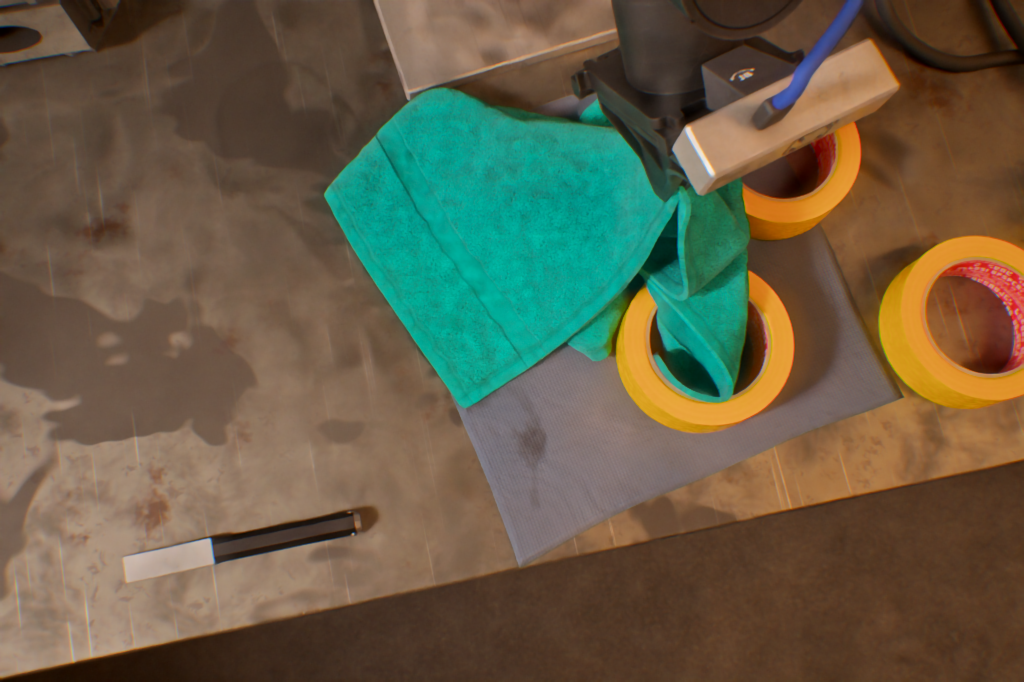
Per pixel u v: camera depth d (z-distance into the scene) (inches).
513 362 26.70
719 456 26.46
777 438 26.61
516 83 28.81
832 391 26.93
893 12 28.89
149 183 27.88
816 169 28.42
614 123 21.81
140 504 25.91
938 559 60.26
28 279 27.19
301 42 28.95
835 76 16.48
